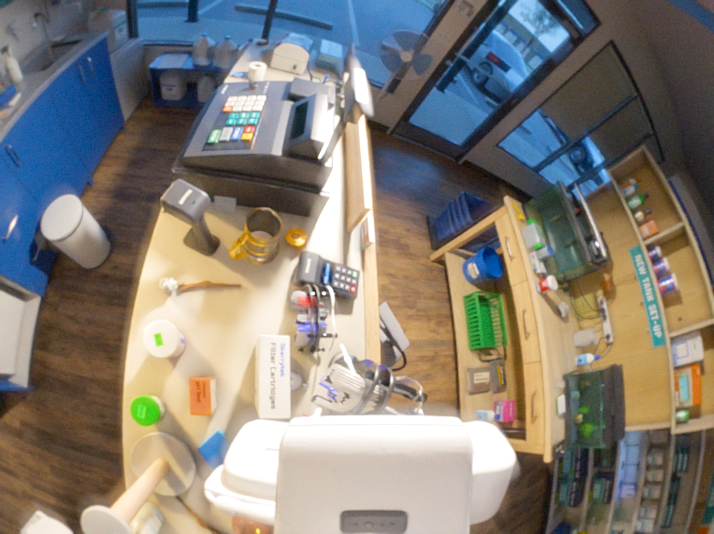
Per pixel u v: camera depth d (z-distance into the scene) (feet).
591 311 3.874
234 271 2.009
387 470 0.210
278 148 1.791
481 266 5.628
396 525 0.184
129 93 4.619
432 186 8.084
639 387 2.527
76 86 2.477
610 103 5.047
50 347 2.948
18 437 1.923
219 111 1.904
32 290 2.632
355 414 0.656
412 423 0.247
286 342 1.398
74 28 2.320
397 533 0.181
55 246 2.771
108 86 3.430
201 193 1.518
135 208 4.507
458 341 5.448
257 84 2.110
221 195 2.054
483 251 5.992
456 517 0.184
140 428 1.334
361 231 2.551
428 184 8.041
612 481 3.712
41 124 2.034
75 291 3.505
